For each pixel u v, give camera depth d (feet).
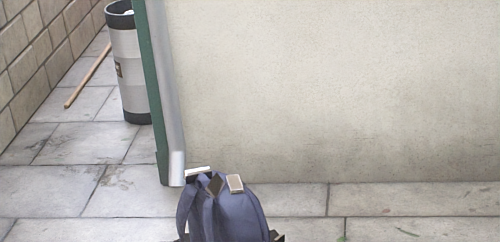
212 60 10.105
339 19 9.646
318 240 9.624
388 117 10.174
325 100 10.171
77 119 13.107
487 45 9.570
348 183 10.681
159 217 10.363
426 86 9.912
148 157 11.782
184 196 8.473
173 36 10.017
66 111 13.411
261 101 10.290
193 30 9.946
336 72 9.973
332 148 10.483
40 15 13.784
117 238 10.030
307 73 10.028
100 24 16.663
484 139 10.152
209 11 9.803
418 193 10.324
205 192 8.251
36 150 12.283
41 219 10.567
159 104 10.449
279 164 10.695
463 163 10.349
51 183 11.366
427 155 10.359
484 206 9.941
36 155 12.141
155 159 11.711
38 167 11.808
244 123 10.470
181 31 9.972
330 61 9.914
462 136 10.171
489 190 10.241
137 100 12.527
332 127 10.339
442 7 9.421
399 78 9.907
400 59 9.789
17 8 12.827
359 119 10.237
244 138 10.575
